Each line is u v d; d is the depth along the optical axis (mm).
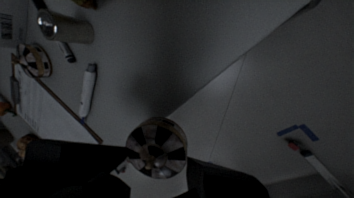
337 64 710
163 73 164
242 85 924
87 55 205
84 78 200
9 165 597
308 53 740
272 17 109
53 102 284
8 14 210
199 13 128
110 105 223
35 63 227
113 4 160
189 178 99
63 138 324
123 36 169
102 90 218
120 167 1896
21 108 364
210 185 58
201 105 1093
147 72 173
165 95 174
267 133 965
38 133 376
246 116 983
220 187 57
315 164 765
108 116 235
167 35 147
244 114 984
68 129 299
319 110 805
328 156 866
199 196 66
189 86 157
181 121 1223
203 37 134
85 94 215
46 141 80
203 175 59
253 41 119
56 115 299
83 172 91
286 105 862
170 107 177
